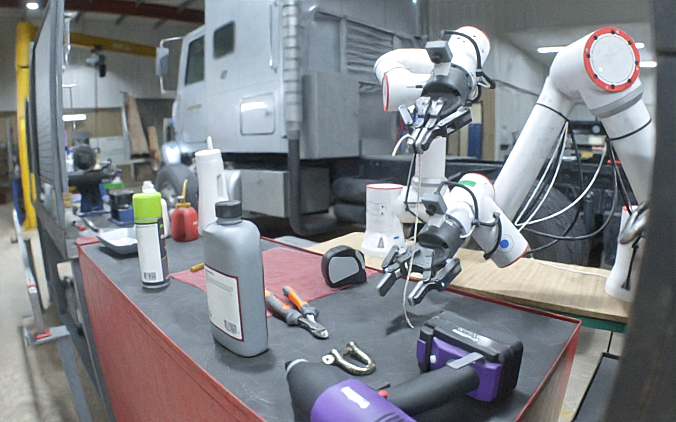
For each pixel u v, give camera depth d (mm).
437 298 785
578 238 670
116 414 1272
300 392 403
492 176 3035
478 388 431
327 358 546
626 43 567
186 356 556
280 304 710
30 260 2679
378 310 737
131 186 12060
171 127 6999
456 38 682
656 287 169
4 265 3902
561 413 1654
